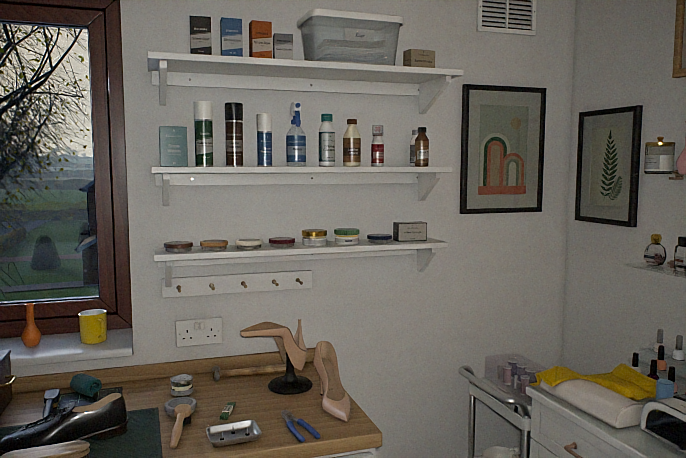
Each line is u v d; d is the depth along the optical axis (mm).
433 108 2080
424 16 2035
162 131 1685
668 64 1834
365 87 1970
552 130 2244
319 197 1980
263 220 1928
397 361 2134
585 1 2169
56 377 1762
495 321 2248
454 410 2230
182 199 1841
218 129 1854
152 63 1627
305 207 1968
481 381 2000
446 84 1864
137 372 1834
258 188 1913
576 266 2261
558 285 2324
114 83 1944
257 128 1783
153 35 1768
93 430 1419
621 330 2053
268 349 1977
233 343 1937
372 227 2051
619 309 2059
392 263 2089
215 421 1543
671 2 1817
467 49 2099
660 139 1780
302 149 1821
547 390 1741
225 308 1917
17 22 1864
